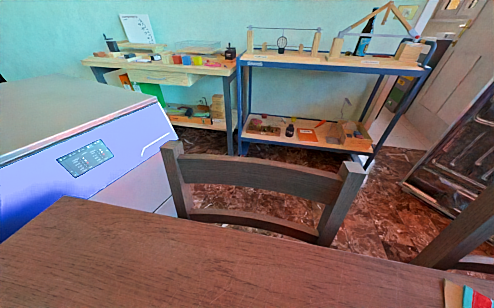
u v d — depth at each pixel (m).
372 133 2.057
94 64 1.225
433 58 2.037
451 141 1.052
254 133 1.428
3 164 0.411
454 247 0.331
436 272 0.273
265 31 1.337
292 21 1.267
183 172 0.370
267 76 1.541
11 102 0.639
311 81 1.497
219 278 0.262
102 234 0.311
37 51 1.830
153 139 0.713
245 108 1.778
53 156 0.474
